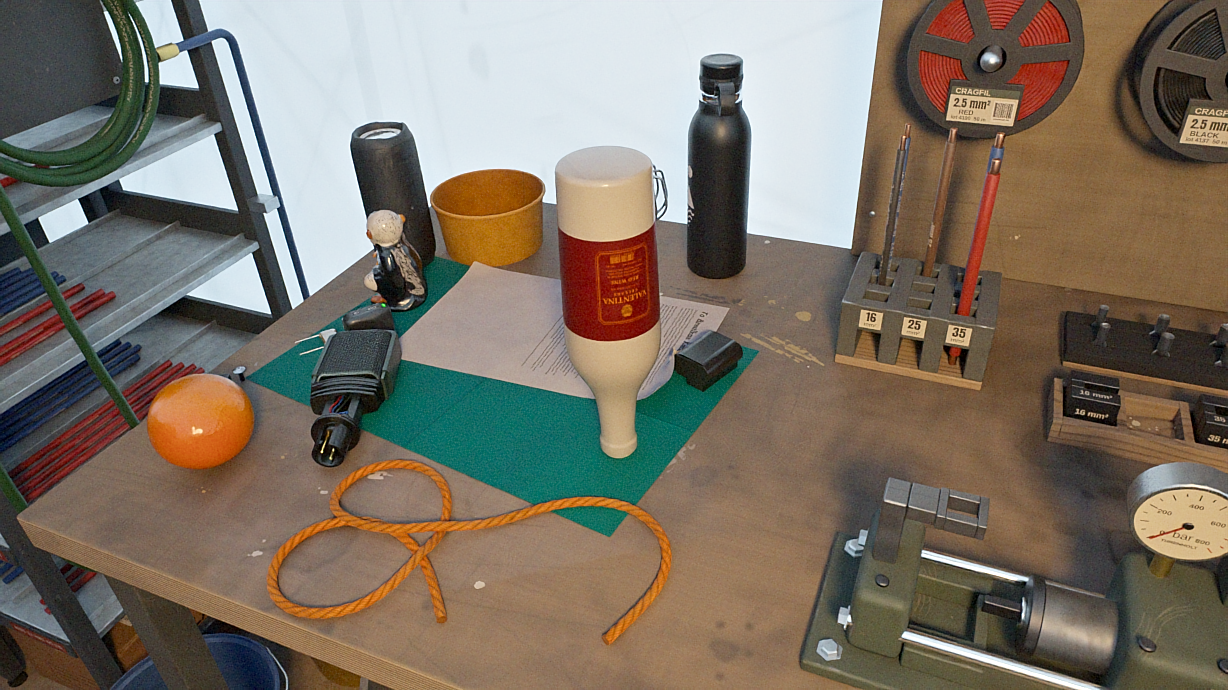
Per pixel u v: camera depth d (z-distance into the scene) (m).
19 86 1.109
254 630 0.692
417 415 0.858
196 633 0.915
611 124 1.558
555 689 0.601
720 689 0.596
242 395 0.793
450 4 1.561
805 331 0.952
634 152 0.657
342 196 1.926
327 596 0.677
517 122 1.637
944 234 1.026
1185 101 0.783
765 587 0.666
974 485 0.747
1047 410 0.825
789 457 0.786
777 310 0.990
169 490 0.785
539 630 0.642
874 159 1.011
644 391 0.867
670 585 0.672
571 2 1.462
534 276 1.076
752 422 0.829
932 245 0.879
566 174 0.628
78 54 1.172
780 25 1.350
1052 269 0.998
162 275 1.454
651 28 1.432
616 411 0.756
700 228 1.017
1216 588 0.543
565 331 0.714
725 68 0.916
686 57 1.435
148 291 1.388
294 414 0.869
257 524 0.745
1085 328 0.900
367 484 0.780
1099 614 0.551
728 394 0.866
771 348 0.929
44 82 1.138
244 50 1.806
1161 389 0.844
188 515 0.757
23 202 1.178
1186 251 0.930
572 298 0.680
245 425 0.784
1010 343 0.918
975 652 0.563
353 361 0.860
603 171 0.630
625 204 0.626
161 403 0.759
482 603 0.665
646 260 0.663
